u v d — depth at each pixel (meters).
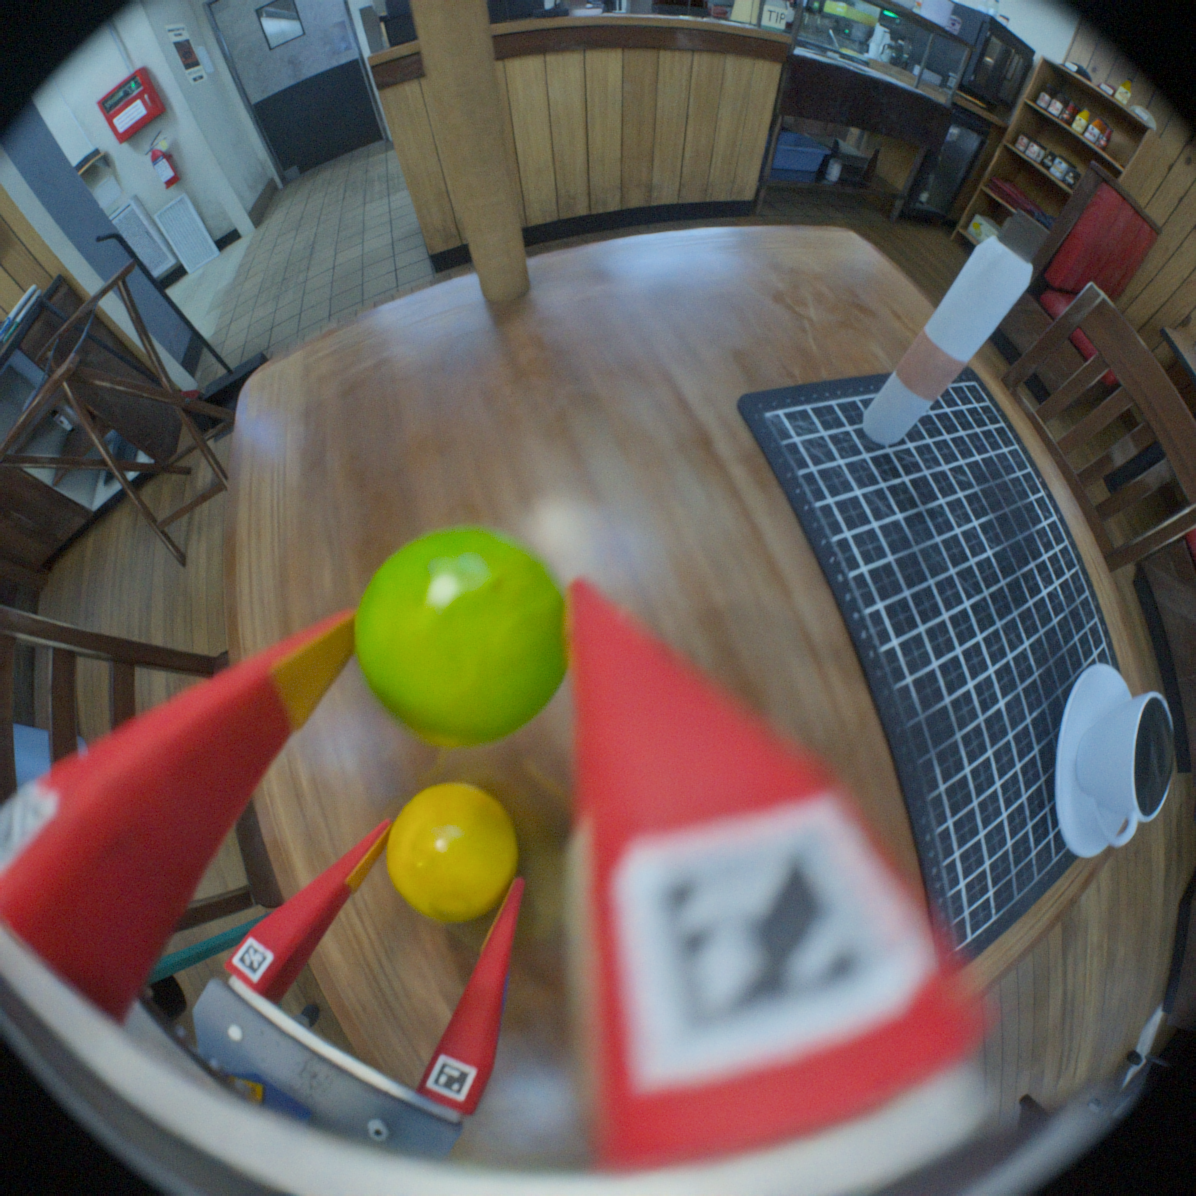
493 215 0.251
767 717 0.229
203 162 1.221
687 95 0.961
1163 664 0.849
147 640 1.010
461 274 1.445
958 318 0.162
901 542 0.255
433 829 0.157
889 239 1.610
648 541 0.262
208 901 0.366
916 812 0.202
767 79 0.890
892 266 0.369
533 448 0.284
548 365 0.307
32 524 0.846
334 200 1.889
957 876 0.185
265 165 1.929
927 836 0.197
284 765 0.222
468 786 0.194
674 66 0.836
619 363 0.306
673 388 0.298
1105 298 0.289
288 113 1.626
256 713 0.062
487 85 0.155
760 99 0.984
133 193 1.039
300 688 0.076
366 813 0.214
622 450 0.282
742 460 0.278
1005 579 0.245
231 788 0.051
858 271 0.359
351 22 1.101
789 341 0.316
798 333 0.319
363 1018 0.169
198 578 1.073
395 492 0.277
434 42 0.115
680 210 1.500
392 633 0.080
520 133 1.003
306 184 2.122
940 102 0.847
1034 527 0.258
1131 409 1.195
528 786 0.220
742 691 0.234
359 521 0.271
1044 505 0.265
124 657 0.388
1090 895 0.655
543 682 0.092
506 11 0.619
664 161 1.243
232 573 0.262
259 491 0.283
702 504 0.269
